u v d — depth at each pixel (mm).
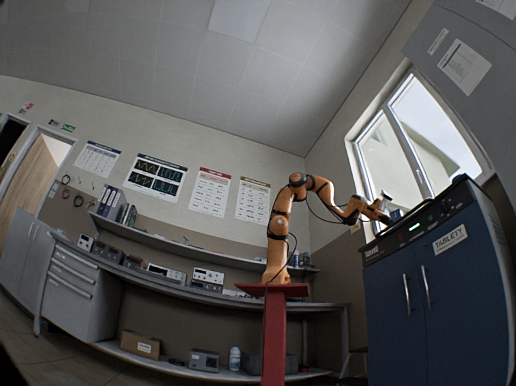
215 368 1101
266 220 2534
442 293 512
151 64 2228
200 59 2247
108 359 881
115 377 647
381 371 576
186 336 1462
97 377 511
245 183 2723
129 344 960
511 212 578
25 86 1723
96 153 2019
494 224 510
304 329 1859
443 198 639
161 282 1089
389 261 816
